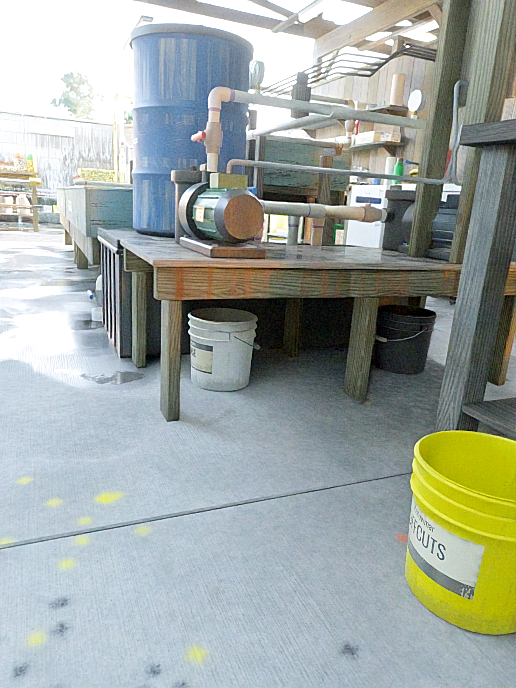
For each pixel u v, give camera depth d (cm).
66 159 991.2
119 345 193.6
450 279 169.3
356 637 74.6
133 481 111.5
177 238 174.0
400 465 126.4
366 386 166.6
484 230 107.0
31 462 116.5
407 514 106.0
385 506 108.3
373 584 85.4
